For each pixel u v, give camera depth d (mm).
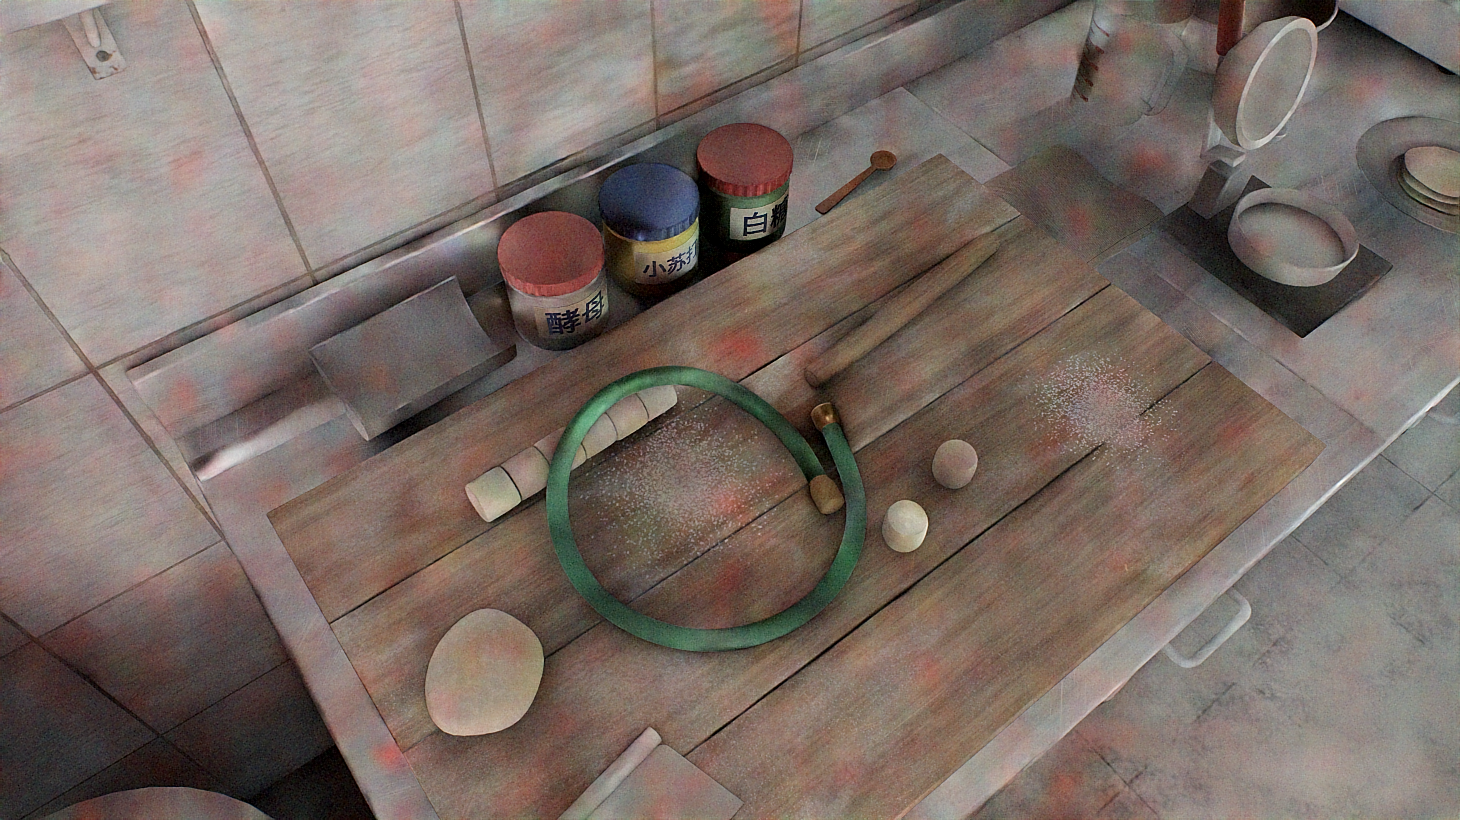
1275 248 1111
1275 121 1095
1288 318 1074
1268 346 1066
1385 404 1023
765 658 808
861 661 808
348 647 805
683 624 823
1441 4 1317
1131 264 1133
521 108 983
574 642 812
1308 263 1098
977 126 1271
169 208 826
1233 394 979
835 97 1242
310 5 787
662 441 930
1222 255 1127
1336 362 1055
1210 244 1137
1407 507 1898
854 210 1120
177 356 905
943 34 1295
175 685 1240
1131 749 1611
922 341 1009
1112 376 989
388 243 991
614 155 1083
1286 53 1074
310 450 957
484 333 1040
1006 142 1254
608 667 800
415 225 997
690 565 855
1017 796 1565
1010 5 1346
